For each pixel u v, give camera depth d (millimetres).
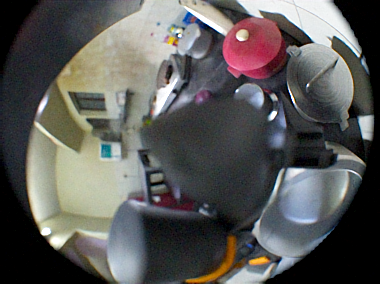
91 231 390
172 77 672
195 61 611
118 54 748
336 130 69
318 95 66
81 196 946
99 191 1233
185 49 466
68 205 629
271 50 167
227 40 278
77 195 903
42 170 462
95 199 1087
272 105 223
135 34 643
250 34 198
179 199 1021
